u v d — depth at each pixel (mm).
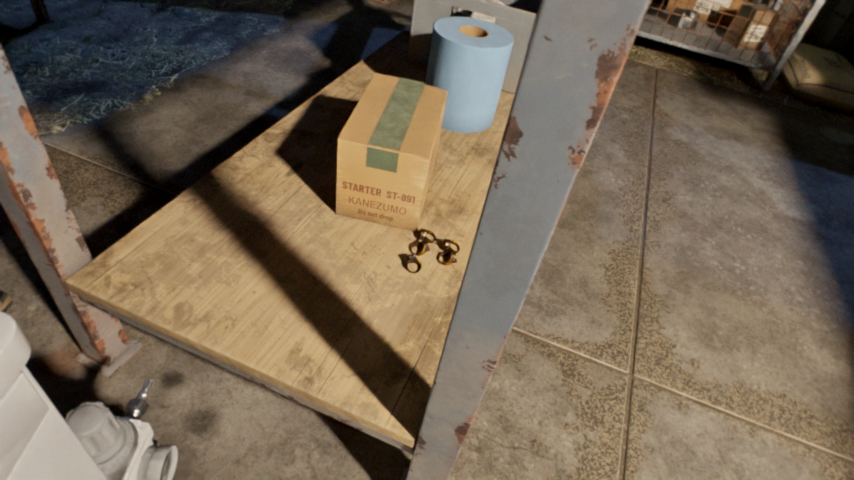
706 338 1056
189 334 635
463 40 987
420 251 807
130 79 1497
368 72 1255
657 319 1077
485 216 341
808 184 1617
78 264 683
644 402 918
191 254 734
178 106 1426
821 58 2293
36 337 841
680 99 1975
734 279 1211
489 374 446
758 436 898
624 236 1274
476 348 431
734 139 1781
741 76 2292
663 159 1597
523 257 351
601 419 880
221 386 825
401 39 1442
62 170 1158
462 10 1397
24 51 1546
